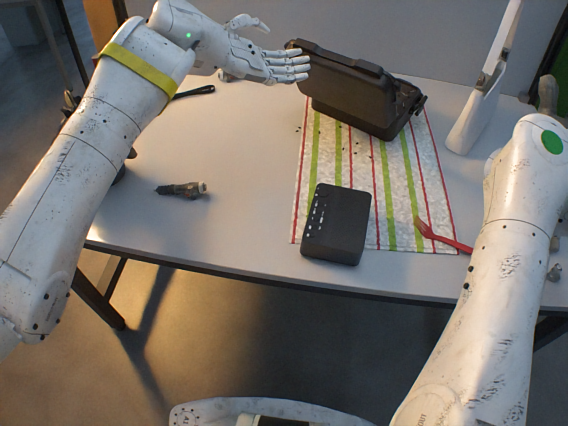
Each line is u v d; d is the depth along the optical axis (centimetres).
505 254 28.9
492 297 27.5
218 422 76.1
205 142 84.5
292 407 82.4
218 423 75.7
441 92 99.5
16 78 251.5
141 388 112.4
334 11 94.0
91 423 102.4
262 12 97.8
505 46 78.3
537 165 30.6
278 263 64.4
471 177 77.9
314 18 96.7
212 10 99.2
